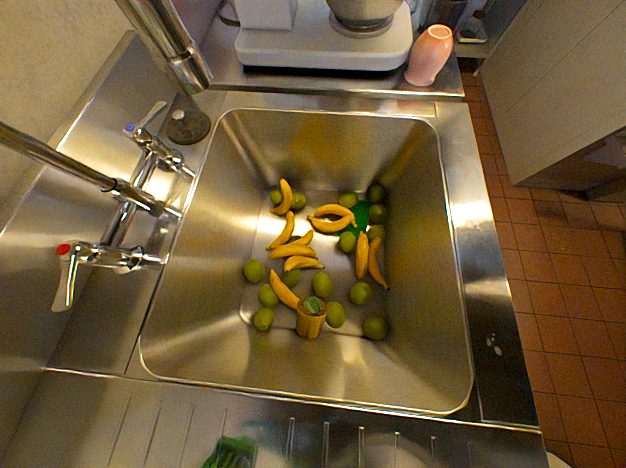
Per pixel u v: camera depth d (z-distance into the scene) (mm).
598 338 1020
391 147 458
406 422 223
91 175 232
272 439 220
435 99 409
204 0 470
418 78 395
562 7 1113
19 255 218
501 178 1355
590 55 970
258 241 610
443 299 301
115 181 259
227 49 461
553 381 961
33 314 233
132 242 302
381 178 577
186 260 327
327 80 418
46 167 233
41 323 240
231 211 460
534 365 984
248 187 540
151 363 256
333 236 611
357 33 390
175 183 337
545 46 1188
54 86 249
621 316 1053
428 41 346
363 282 527
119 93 304
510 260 1164
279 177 628
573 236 1208
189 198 330
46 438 224
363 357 373
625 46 852
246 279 569
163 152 321
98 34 289
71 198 258
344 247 546
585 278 1121
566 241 1196
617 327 1035
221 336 405
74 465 215
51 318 248
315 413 227
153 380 241
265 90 425
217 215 405
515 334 250
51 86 246
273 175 620
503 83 1469
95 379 242
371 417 225
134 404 233
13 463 217
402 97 411
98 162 284
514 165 1324
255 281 535
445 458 212
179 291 317
